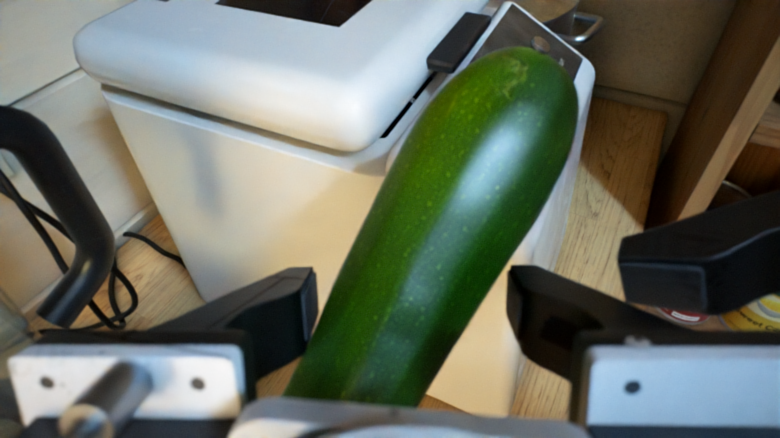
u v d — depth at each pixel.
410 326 0.139
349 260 0.152
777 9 0.416
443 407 0.438
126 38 0.313
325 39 0.299
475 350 0.348
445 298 0.141
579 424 0.092
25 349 0.093
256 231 0.369
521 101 0.144
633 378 0.085
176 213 0.409
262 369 0.139
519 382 0.415
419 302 0.139
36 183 0.216
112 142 0.543
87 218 0.235
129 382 0.085
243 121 0.297
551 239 0.383
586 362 0.087
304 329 0.149
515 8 0.403
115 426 0.079
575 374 0.094
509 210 0.143
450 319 0.143
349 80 0.263
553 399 0.441
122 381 0.085
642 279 0.131
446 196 0.140
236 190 0.345
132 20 0.328
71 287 0.246
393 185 0.152
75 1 0.461
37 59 0.448
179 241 0.443
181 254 0.463
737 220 0.123
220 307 0.132
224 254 0.418
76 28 0.470
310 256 0.358
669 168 0.704
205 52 0.293
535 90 0.145
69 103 0.486
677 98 0.739
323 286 0.378
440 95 0.156
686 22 0.671
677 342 0.088
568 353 0.132
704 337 0.090
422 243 0.140
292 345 0.145
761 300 0.571
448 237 0.140
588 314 0.123
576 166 0.461
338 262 0.346
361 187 0.285
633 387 0.085
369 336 0.139
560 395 0.443
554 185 0.154
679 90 0.731
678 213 0.530
